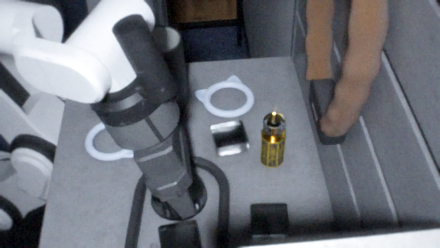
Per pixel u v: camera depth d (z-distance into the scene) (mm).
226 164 789
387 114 475
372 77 473
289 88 900
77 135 841
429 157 395
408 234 326
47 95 1119
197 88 908
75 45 518
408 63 415
